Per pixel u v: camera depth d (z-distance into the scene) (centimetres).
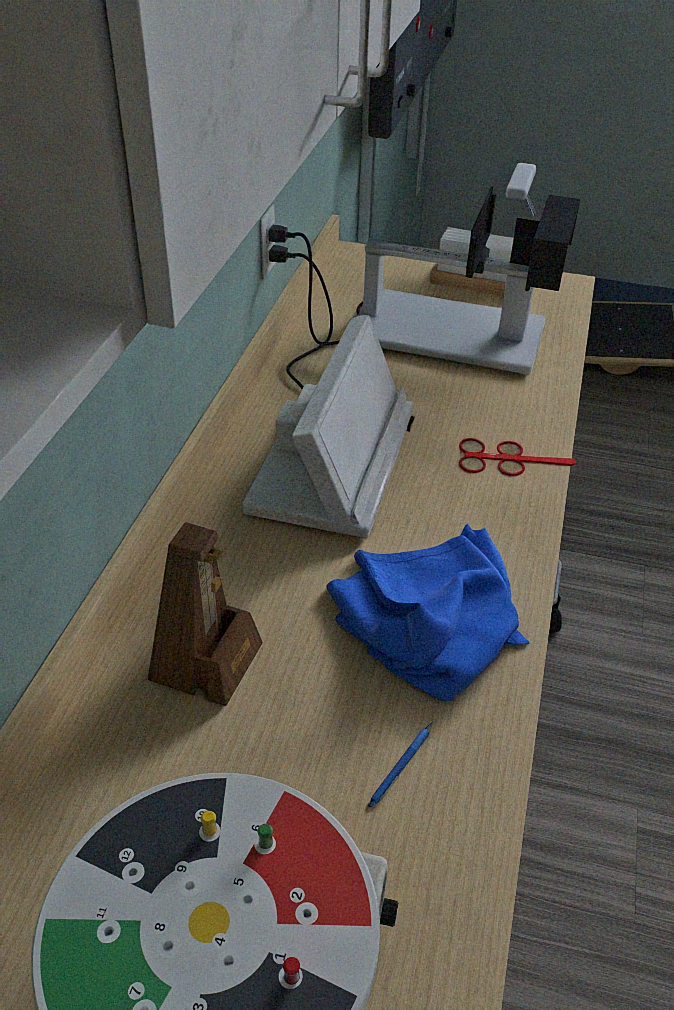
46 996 77.2
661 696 213.4
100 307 55.4
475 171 328.1
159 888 84.2
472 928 97.5
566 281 203.1
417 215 333.0
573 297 197.9
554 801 192.7
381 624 120.0
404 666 119.4
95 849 86.8
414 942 96.3
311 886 84.7
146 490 136.4
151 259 54.0
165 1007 76.8
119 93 48.1
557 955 169.6
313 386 165.5
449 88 312.7
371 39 91.3
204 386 152.0
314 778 110.2
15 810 106.2
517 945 170.7
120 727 114.8
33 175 51.3
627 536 253.1
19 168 51.2
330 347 180.8
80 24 45.3
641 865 182.9
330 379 140.1
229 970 79.1
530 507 147.3
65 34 45.8
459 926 97.6
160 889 84.1
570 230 160.0
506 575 133.6
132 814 89.5
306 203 190.3
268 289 176.1
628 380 309.9
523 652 125.3
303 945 80.8
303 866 86.1
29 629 109.8
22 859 101.9
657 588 238.9
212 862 86.1
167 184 51.9
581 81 301.1
